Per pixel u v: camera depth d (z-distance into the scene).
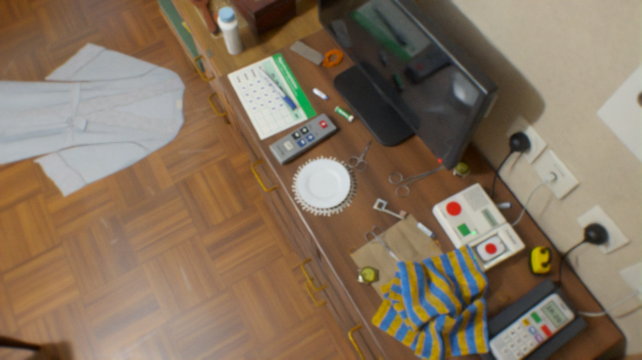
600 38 0.719
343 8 1.100
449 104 0.934
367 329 1.017
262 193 1.807
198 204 1.969
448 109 0.947
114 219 1.949
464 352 0.979
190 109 2.148
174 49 2.281
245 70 1.278
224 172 2.024
